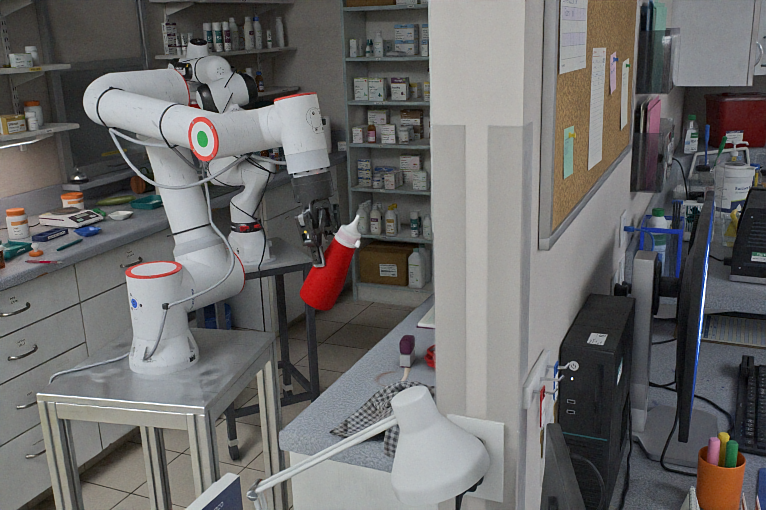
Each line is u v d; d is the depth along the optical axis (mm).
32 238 2890
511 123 989
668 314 2253
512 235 1029
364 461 1380
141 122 1507
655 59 2089
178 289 1659
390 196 4849
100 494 2890
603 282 1805
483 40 974
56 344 2717
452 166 1036
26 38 3225
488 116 998
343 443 1076
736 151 3368
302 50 4834
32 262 2608
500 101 987
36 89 3293
